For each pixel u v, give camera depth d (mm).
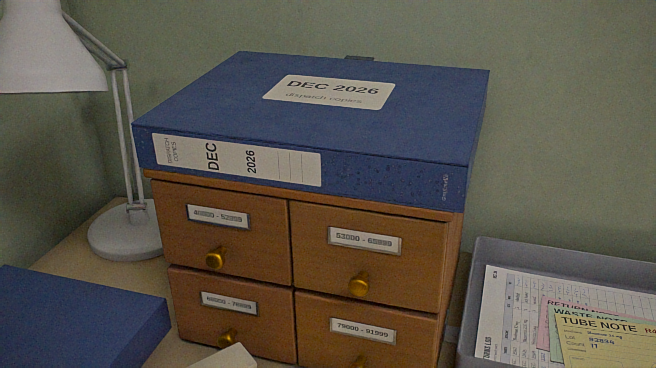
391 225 574
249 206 616
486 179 870
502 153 843
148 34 926
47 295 769
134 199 1085
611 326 751
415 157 530
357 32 822
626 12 710
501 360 710
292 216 605
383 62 772
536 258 859
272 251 636
